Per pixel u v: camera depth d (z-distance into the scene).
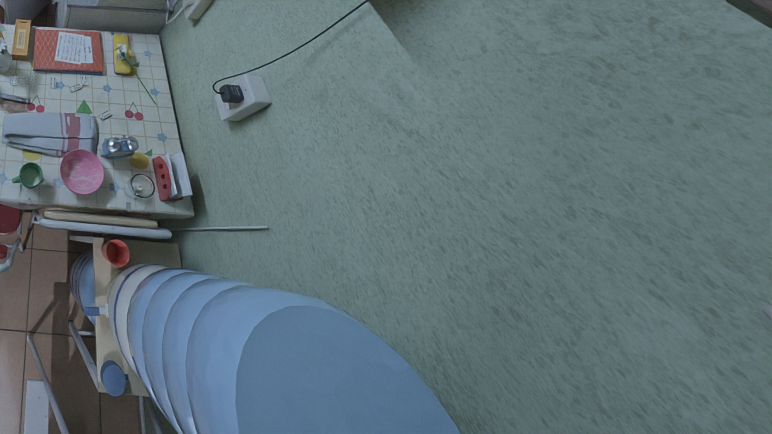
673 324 0.221
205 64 0.869
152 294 0.576
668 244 0.225
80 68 1.067
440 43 0.362
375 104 0.426
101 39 1.167
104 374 0.742
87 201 0.850
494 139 0.314
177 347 0.422
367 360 0.334
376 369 0.331
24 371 1.203
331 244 0.473
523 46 0.299
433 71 0.366
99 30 1.232
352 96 0.458
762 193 0.197
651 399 0.227
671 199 0.225
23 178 0.868
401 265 0.384
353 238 0.442
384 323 0.396
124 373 0.765
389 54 0.413
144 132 0.964
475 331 0.317
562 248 0.270
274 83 0.611
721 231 0.208
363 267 0.426
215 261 0.756
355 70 0.456
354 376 0.328
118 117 0.991
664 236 0.227
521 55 0.300
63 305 1.317
